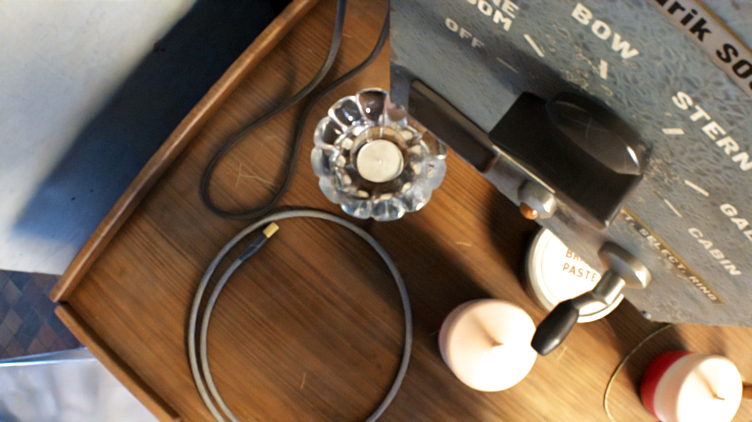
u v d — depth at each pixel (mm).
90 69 551
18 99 478
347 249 551
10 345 1421
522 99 227
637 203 250
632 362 537
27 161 552
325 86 570
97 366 712
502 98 266
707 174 185
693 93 156
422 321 543
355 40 576
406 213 555
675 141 185
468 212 555
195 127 551
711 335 539
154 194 558
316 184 558
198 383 531
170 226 554
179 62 697
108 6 506
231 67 548
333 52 500
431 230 553
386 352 540
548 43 196
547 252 510
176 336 542
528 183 334
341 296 546
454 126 326
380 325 543
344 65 572
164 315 544
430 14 243
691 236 233
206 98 545
